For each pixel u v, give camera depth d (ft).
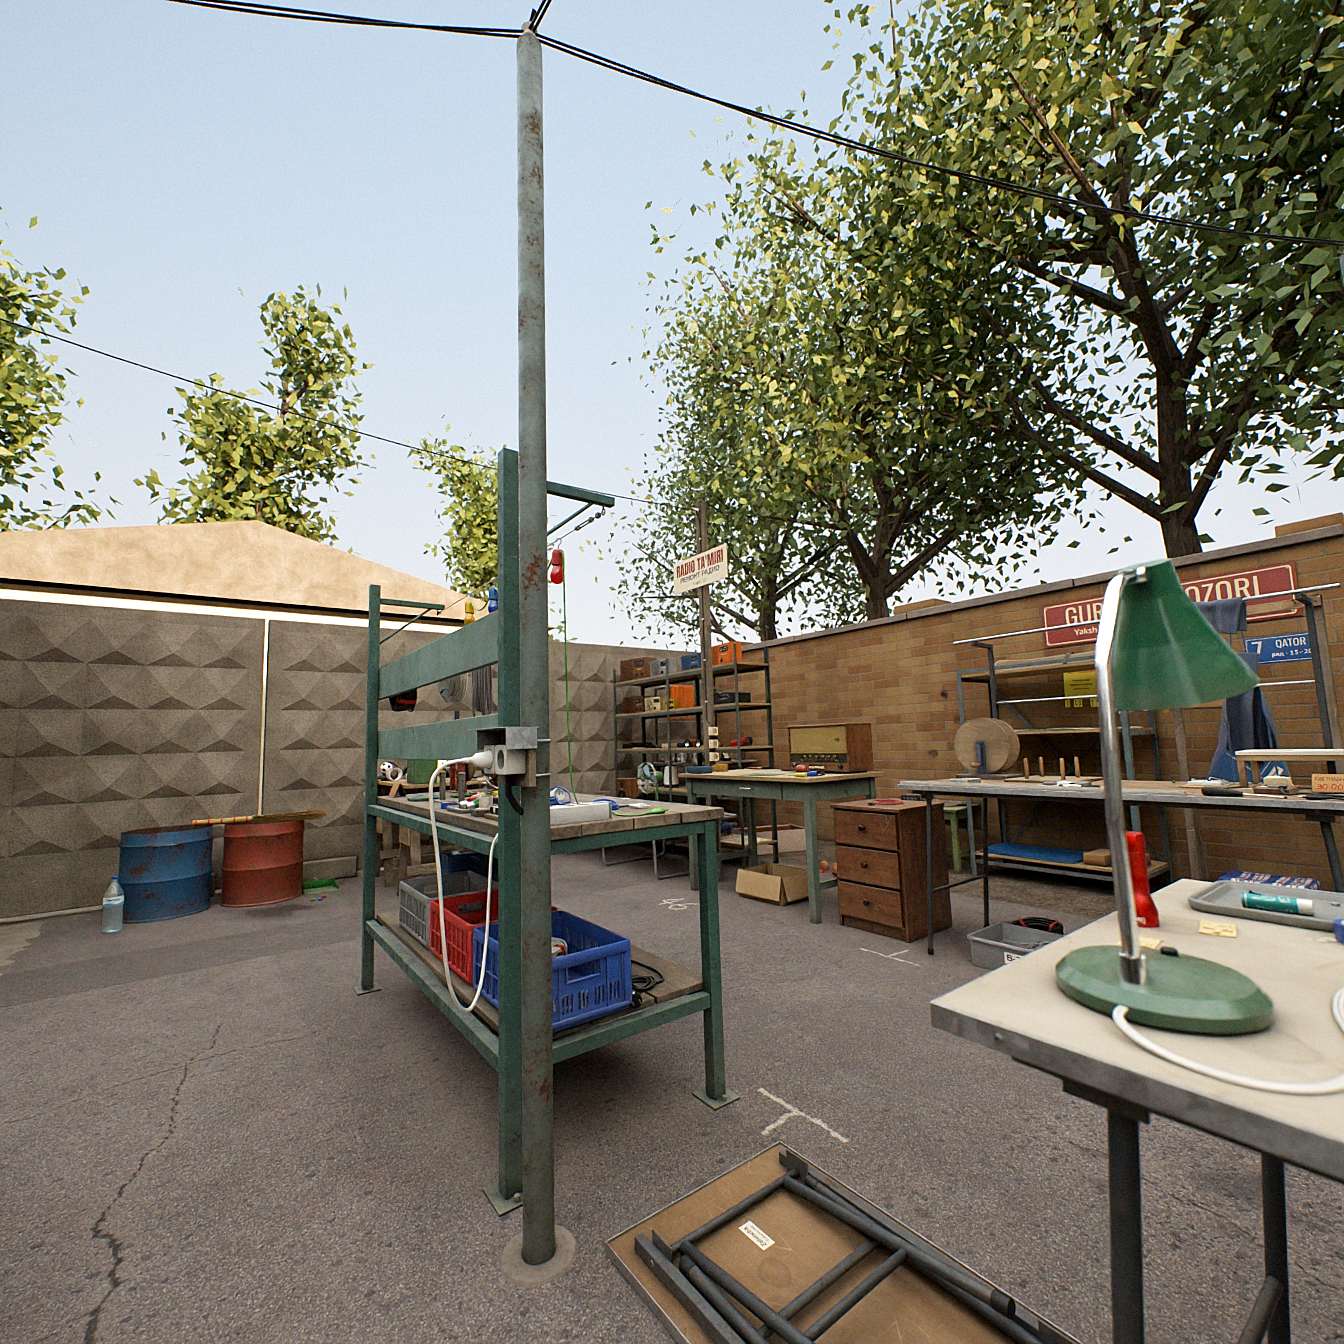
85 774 13.320
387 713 17.042
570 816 5.155
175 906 12.544
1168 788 7.481
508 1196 4.430
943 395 22.523
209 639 14.823
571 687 20.426
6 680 12.749
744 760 21.473
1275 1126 1.234
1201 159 19.032
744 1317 3.324
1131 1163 1.676
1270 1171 2.623
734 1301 3.523
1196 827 11.666
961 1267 3.700
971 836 14.146
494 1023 5.083
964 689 16.066
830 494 22.677
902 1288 3.572
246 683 15.191
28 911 12.631
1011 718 15.101
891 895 9.853
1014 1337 3.211
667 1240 3.969
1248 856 11.594
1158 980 1.693
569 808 5.157
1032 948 8.360
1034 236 20.167
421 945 7.125
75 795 13.207
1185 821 11.706
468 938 5.875
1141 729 12.288
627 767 21.394
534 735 4.030
